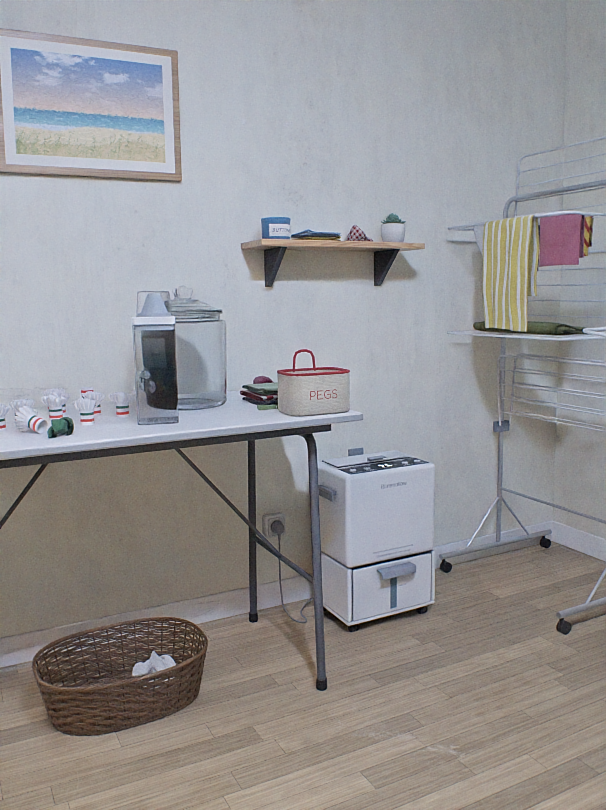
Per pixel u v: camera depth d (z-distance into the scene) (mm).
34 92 1914
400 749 1672
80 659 1969
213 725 1782
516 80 2696
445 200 2611
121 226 2088
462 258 2680
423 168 2550
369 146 2437
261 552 2439
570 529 2977
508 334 2374
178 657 2053
